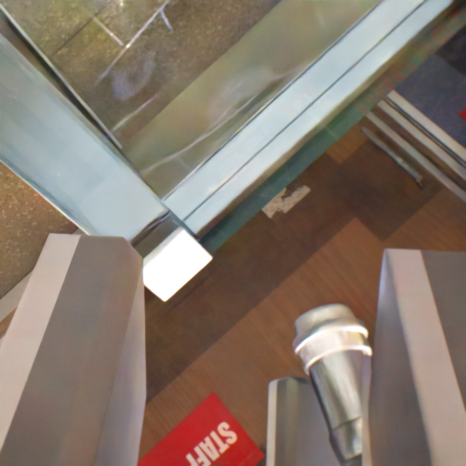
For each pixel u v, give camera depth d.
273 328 1.521
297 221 1.582
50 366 0.083
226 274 1.600
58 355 0.085
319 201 1.579
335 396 0.270
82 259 0.100
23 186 1.693
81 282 0.096
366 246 1.508
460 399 0.078
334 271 1.515
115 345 0.089
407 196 1.512
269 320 1.530
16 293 1.805
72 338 0.087
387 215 1.514
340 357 0.273
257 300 1.554
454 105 1.496
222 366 1.533
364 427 0.255
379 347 0.103
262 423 1.464
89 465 0.075
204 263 0.386
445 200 1.481
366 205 1.538
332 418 0.269
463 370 0.082
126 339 0.092
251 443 1.457
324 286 1.512
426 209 1.489
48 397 0.079
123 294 0.096
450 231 1.457
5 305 1.805
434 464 0.071
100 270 0.098
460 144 1.464
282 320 1.520
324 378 0.273
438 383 0.080
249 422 1.474
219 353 1.545
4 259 1.770
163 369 1.578
